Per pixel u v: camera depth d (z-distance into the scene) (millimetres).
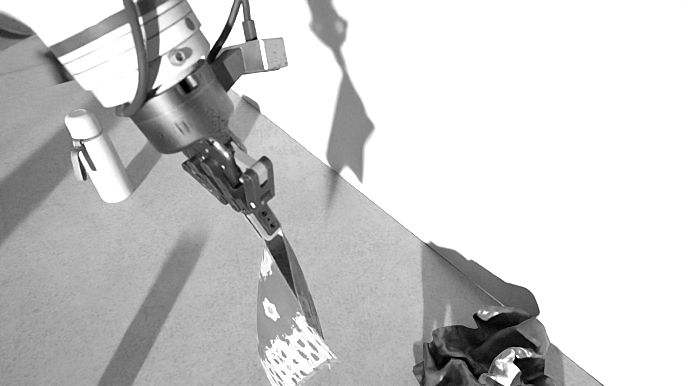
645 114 474
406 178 878
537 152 602
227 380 717
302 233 959
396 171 896
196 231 976
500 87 606
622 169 519
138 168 1159
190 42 322
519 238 699
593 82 503
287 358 522
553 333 731
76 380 729
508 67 582
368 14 761
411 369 719
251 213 417
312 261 898
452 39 637
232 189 390
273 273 448
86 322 811
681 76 435
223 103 357
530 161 618
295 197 1050
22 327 809
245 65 387
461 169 738
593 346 674
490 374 657
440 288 837
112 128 1313
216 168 375
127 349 766
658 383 610
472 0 583
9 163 1195
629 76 471
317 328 475
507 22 556
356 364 729
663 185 491
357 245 927
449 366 655
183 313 816
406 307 808
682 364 569
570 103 535
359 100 895
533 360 664
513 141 627
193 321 802
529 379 694
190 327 793
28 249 954
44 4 276
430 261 887
